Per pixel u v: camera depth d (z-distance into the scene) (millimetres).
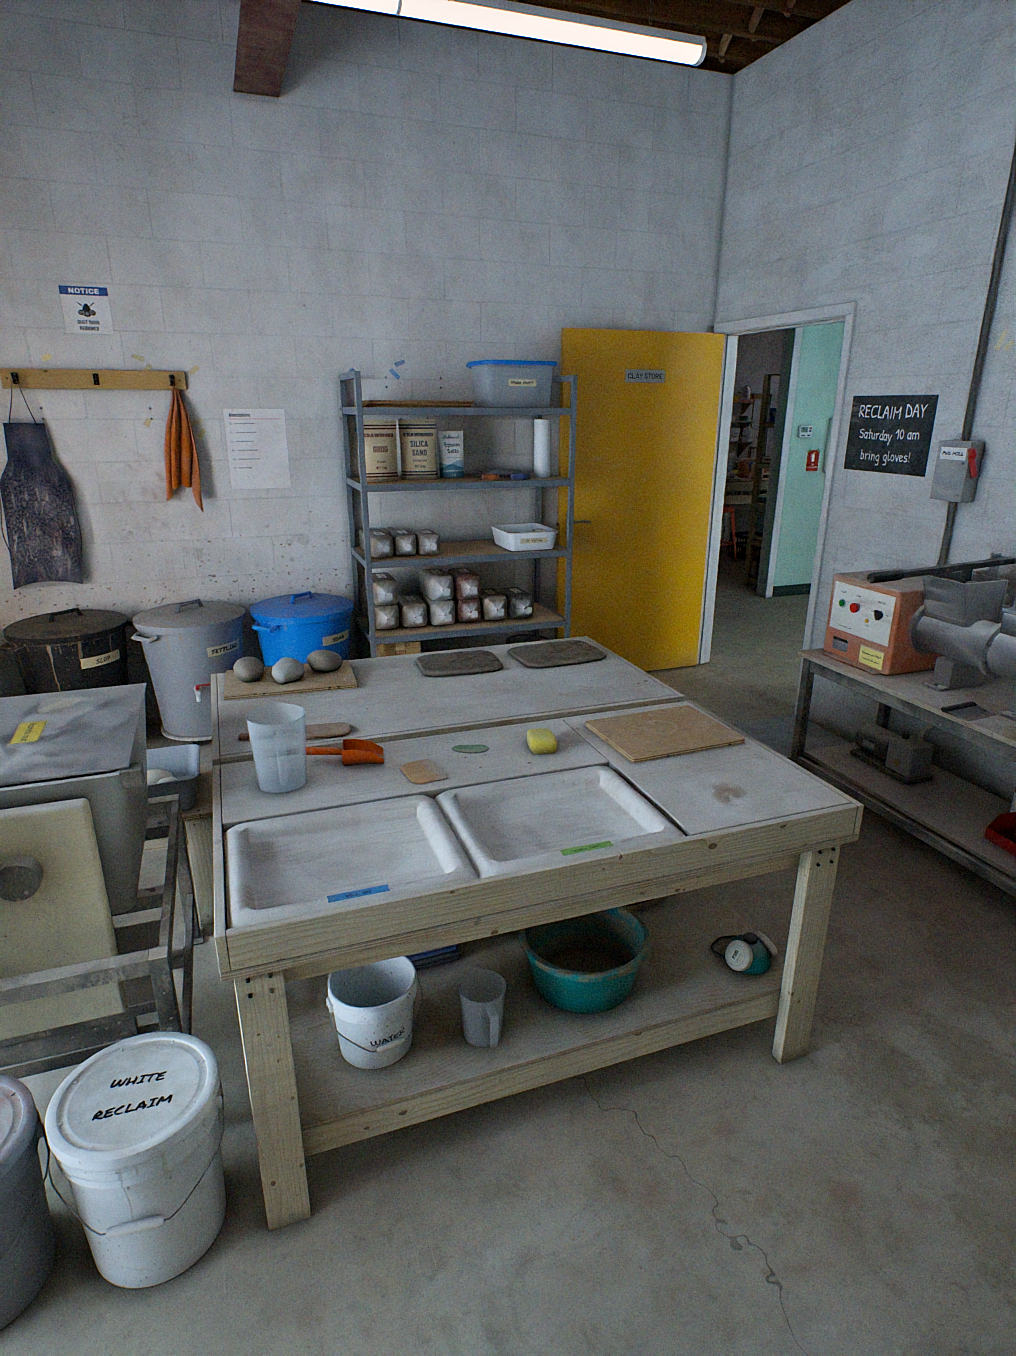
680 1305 1546
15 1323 1511
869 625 3204
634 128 4252
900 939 2613
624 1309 1539
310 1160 1840
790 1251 1646
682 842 1703
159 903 1965
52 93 3384
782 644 5854
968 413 3190
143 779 1766
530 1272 1604
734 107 4369
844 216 3726
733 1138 1900
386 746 2169
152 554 4085
